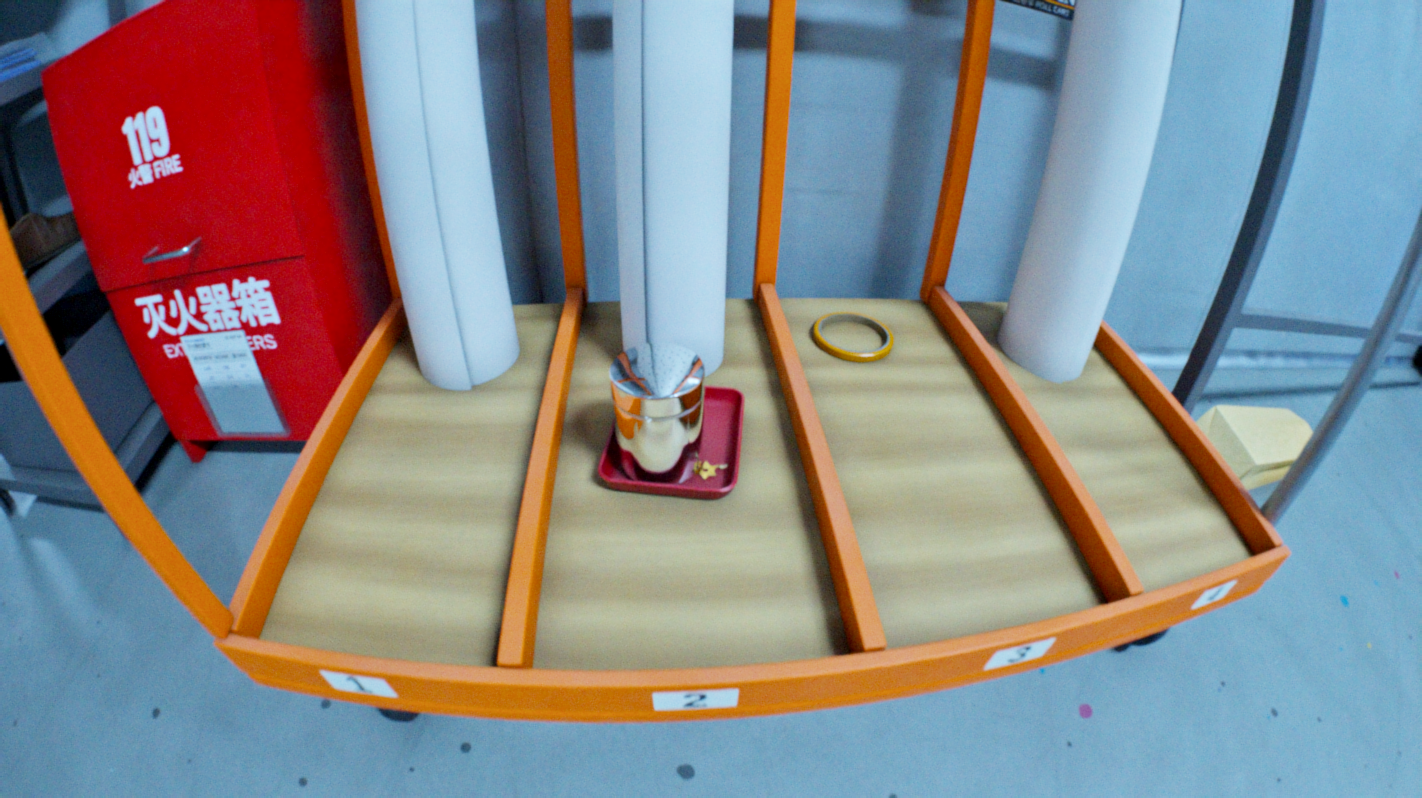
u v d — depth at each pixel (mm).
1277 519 382
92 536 532
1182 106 637
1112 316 874
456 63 411
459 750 430
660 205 481
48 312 608
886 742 449
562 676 318
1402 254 786
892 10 584
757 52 615
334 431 490
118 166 396
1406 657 362
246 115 406
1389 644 391
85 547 514
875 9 584
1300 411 826
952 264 803
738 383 592
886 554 429
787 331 613
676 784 423
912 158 704
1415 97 516
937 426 546
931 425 547
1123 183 463
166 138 396
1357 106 575
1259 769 343
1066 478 448
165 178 421
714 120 449
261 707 422
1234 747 373
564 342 589
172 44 340
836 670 325
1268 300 868
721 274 549
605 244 754
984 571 413
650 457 453
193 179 430
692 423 448
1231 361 946
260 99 401
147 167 408
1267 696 406
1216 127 652
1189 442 502
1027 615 379
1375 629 419
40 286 383
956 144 601
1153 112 419
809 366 617
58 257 454
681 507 465
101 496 210
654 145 451
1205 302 864
